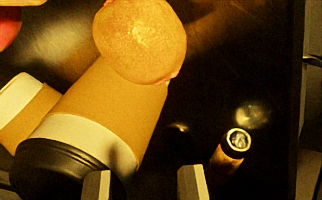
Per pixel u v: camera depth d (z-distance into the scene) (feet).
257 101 1.359
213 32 1.245
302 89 2.037
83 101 1.160
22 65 1.505
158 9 1.145
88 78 1.217
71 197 1.135
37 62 1.480
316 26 4.326
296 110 1.446
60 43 1.405
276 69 1.271
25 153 1.095
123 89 1.204
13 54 1.484
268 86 1.314
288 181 1.565
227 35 1.240
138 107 1.207
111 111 1.160
